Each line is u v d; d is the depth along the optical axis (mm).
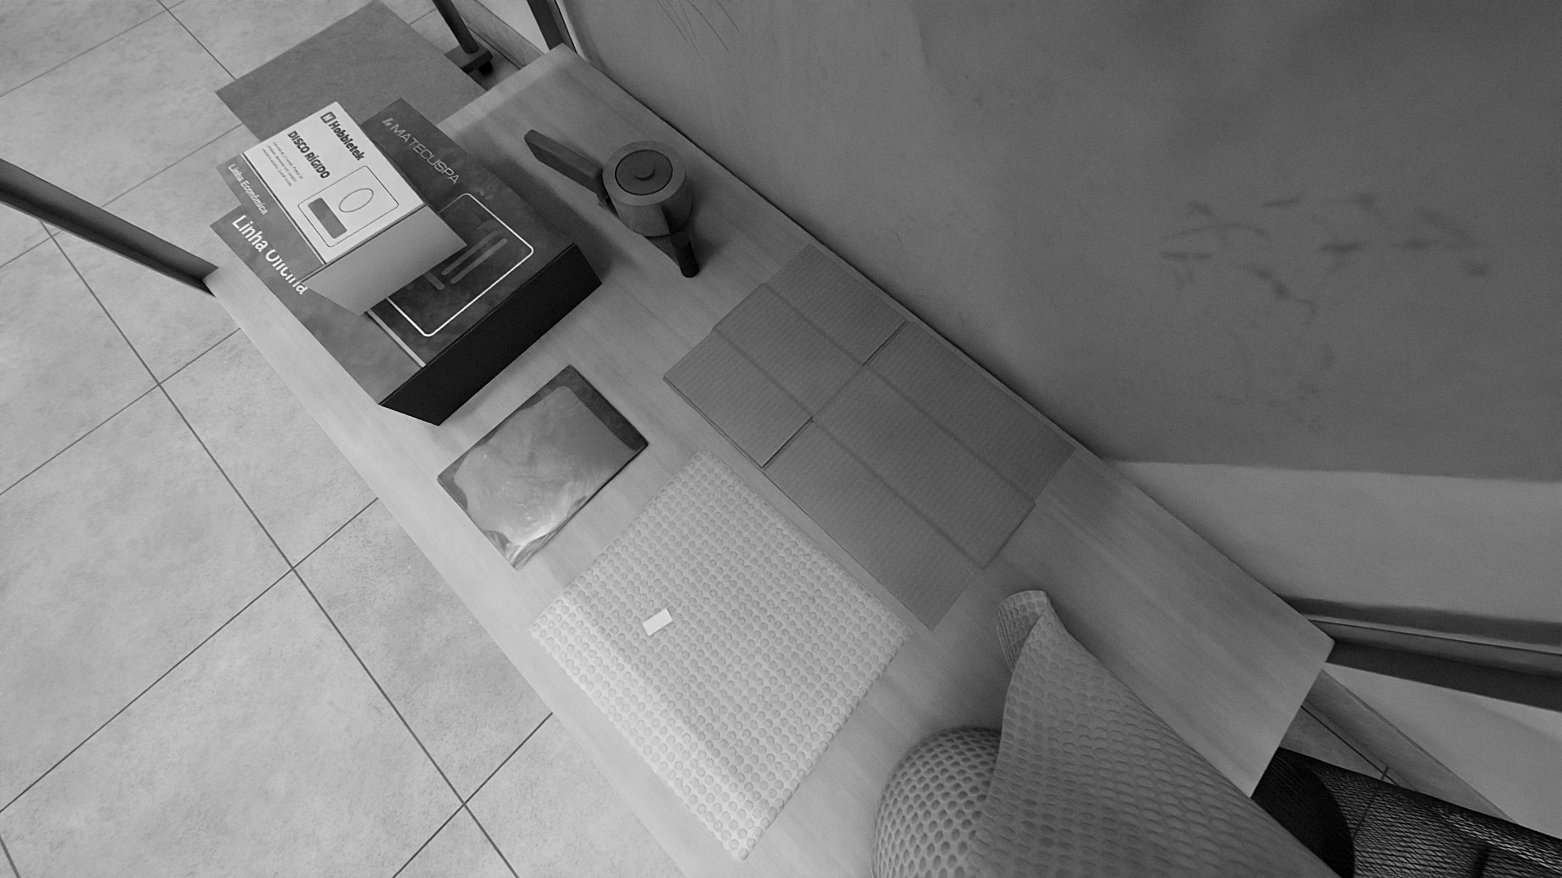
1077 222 317
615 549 421
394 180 386
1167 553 423
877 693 390
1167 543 426
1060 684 357
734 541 426
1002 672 395
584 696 389
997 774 302
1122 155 269
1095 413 442
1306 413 302
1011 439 447
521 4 666
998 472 437
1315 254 240
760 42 401
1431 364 239
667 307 496
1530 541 265
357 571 571
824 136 429
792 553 420
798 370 467
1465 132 180
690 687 389
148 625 552
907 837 306
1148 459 436
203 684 534
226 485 601
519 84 589
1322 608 417
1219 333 304
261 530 585
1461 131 181
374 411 461
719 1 400
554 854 488
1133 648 400
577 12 575
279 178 386
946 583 408
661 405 464
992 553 416
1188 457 400
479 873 484
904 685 392
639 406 463
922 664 396
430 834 493
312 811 499
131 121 779
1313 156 214
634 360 478
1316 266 243
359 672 538
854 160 424
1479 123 177
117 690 532
